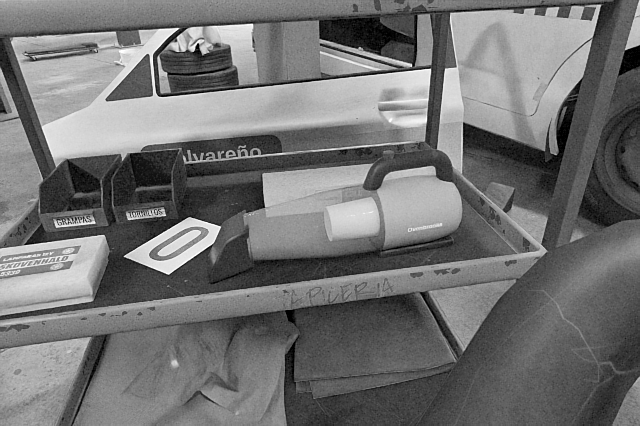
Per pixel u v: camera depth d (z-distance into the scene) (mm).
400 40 3005
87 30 377
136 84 1095
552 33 1493
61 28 373
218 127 1109
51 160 882
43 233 749
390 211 599
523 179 2026
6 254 613
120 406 838
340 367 875
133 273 635
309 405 825
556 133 1738
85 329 525
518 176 2058
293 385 867
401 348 915
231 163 944
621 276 63
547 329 61
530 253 588
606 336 60
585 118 505
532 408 56
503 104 1767
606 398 58
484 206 733
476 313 1250
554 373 57
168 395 843
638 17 1287
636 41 1305
